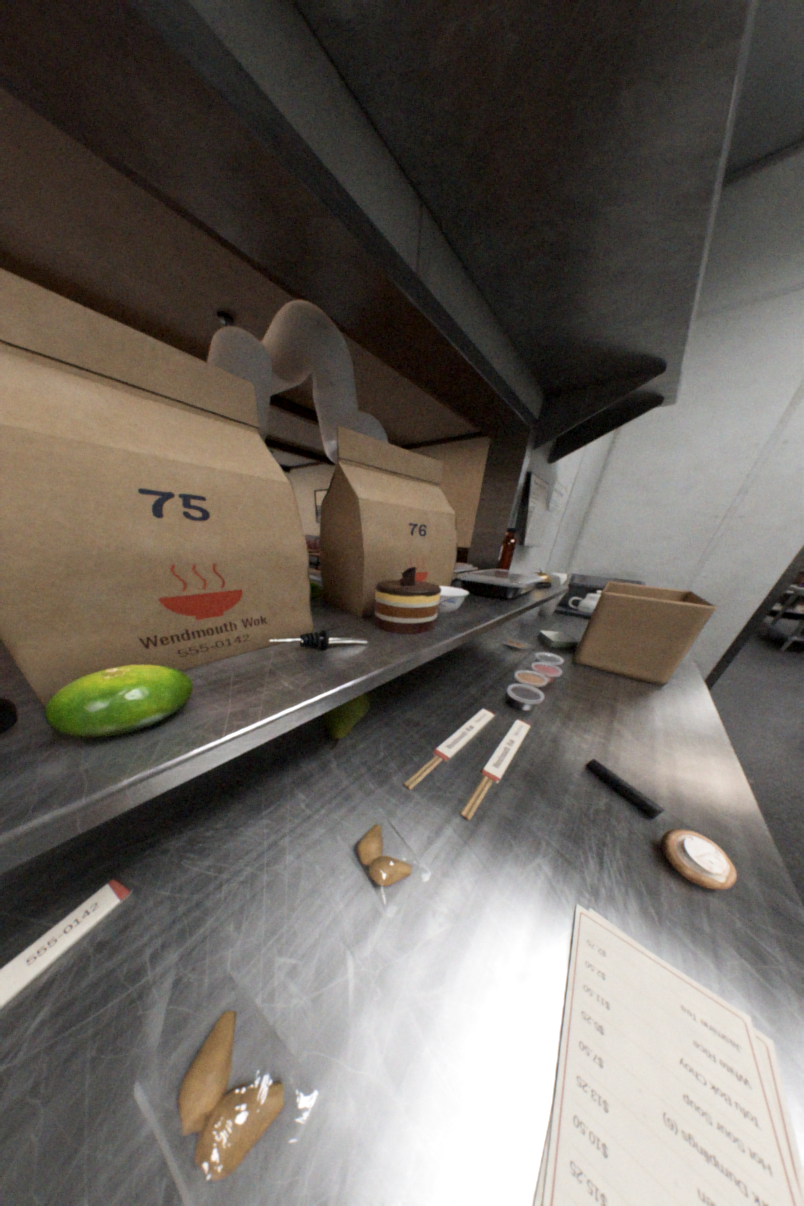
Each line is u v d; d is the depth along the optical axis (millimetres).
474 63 252
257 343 428
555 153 307
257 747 375
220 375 230
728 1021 177
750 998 188
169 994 175
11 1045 155
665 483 1520
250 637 269
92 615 178
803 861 916
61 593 165
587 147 301
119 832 263
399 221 349
